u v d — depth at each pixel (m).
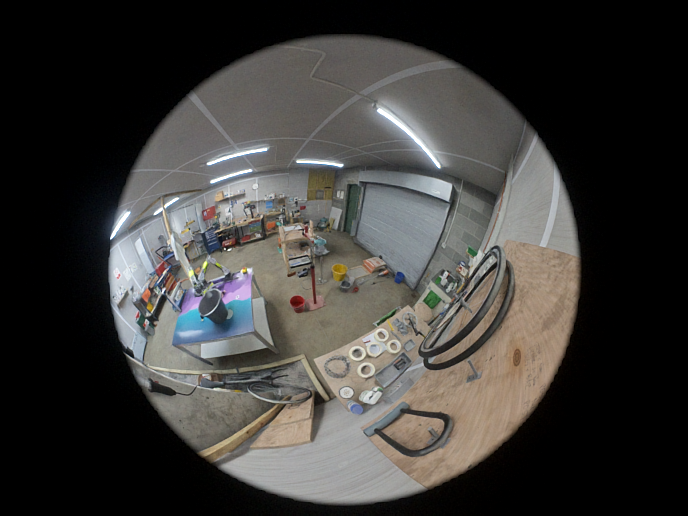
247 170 1.874
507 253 0.182
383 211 2.847
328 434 0.142
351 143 1.225
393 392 0.297
